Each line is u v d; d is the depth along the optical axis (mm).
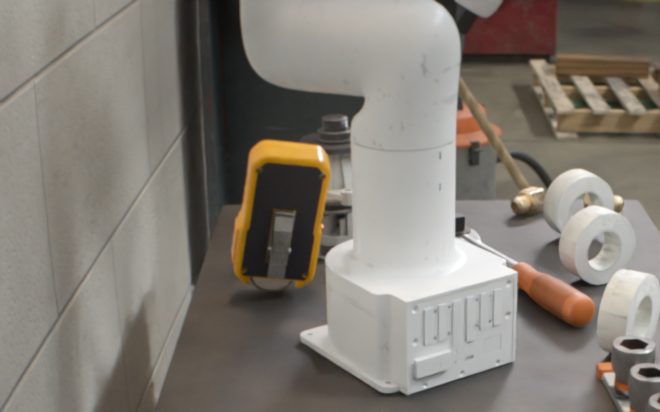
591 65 6008
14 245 895
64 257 1033
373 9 903
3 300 872
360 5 908
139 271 1329
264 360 1014
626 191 4791
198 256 1697
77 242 1074
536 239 1286
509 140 5408
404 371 955
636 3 9030
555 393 973
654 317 1047
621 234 1165
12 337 894
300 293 1142
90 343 1124
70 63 1029
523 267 1145
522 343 1055
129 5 1239
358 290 956
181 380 977
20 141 901
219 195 1611
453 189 977
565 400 963
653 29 8045
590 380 995
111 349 1205
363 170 948
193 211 1653
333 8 912
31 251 938
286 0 924
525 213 1354
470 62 6870
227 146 1652
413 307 938
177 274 1547
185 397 952
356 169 956
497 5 1131
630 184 4875
